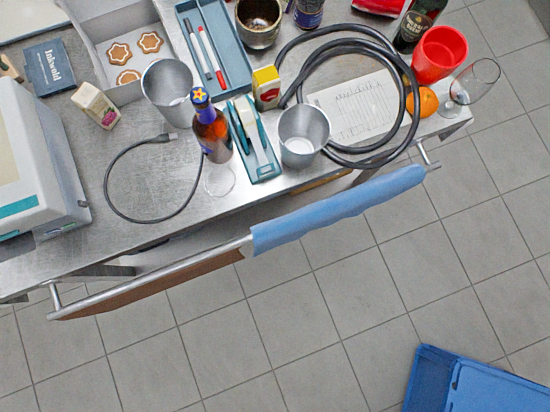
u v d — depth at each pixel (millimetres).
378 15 787
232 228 1361
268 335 1520
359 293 1555
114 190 710
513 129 1701
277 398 1474
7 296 673
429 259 1584
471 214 1624
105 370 1489
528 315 1544
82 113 739
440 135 877
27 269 680
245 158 708
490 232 1609
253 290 1554
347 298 1550
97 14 701
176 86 711
